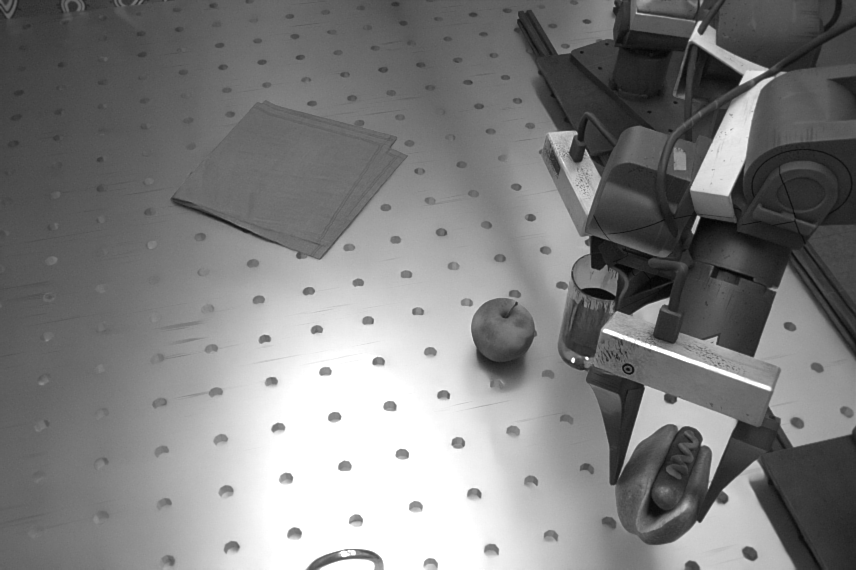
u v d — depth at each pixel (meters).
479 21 1.208
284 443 0.755
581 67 1.086
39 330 0.833
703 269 0.505
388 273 0.890
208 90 1.091
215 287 0.873
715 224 0.505
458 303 0.865
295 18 1.205
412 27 1.195
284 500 0.719
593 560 0.690
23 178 0.976
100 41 1.159
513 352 0.786
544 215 0.952
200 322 0.843
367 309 0.858
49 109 1.060
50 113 1.055
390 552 0.691
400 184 0.981
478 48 1.164
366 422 0.771
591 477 0.739
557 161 0.642
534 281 0.887
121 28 1.181
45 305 0.854
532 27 1.164
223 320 0.845
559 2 1.245
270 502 0.718
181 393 0.788
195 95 1.084
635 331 0.451
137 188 0.969
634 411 0.567
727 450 0.497
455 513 0.714
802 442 0.765
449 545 0.696
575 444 0.760
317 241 0.913
